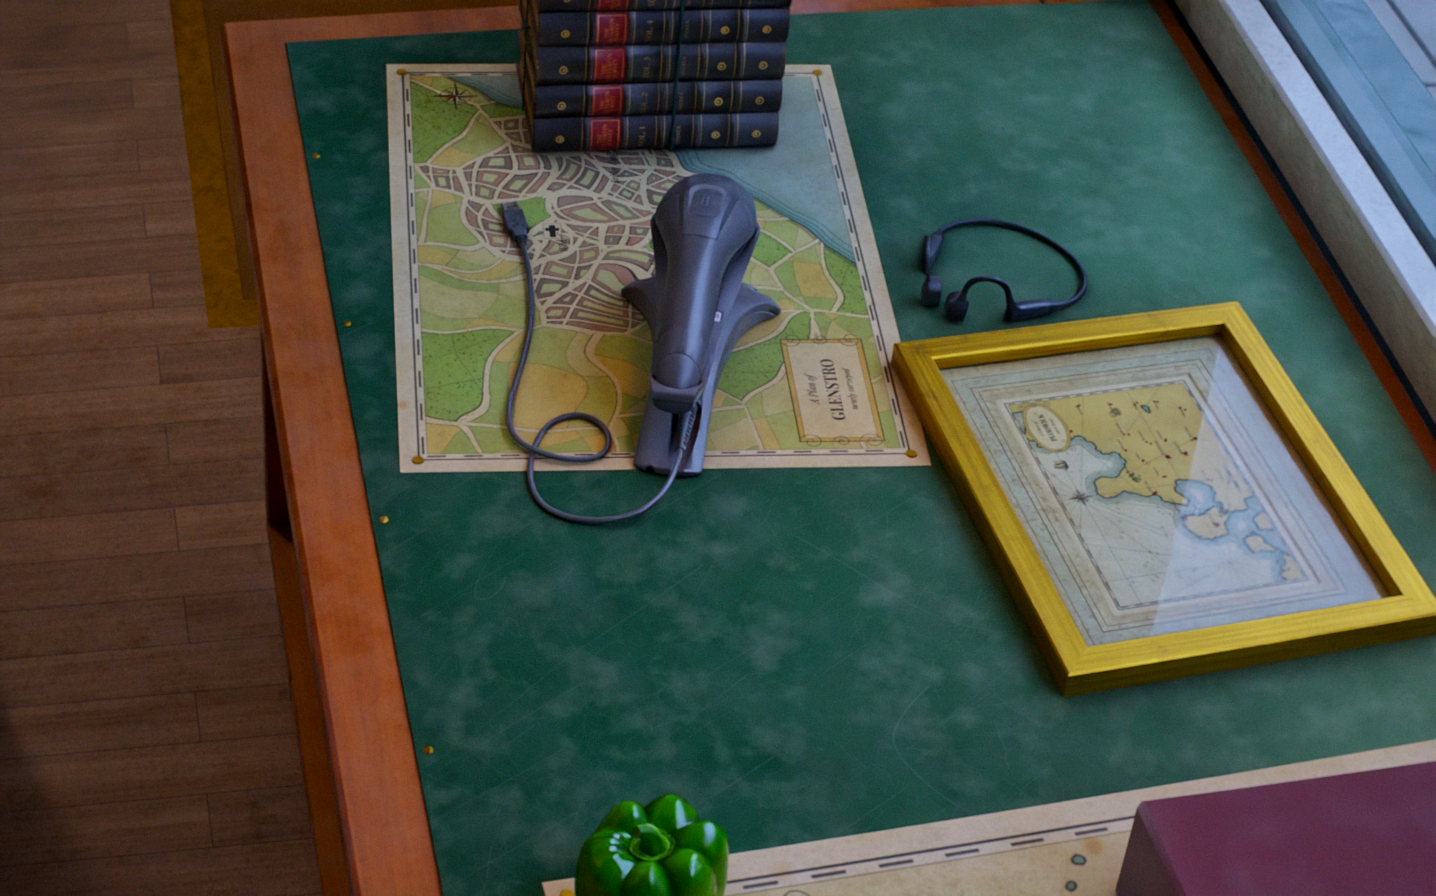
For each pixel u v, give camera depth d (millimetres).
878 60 2361
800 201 2199
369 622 1818
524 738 1748
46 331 3001
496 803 1706
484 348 2034
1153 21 2443
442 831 1686
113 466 2846
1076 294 2121
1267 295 2151
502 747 1741
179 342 3003
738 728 1768
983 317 2104
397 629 1813
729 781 1733
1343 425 2038
